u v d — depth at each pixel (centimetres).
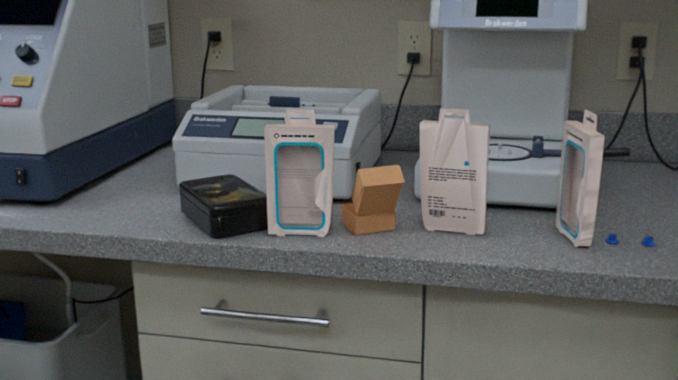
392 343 114.0
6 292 188.5
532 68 135.2
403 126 161.8
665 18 145.9
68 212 125.5
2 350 156.2
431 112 159.6
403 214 122.9
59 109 125.8
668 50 147.4
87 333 166.7
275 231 113.8
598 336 106.4
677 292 98.1
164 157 160.0
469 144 109.8
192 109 138.2
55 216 123.6
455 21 124.2
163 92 162.9
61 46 125.5
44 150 122.8
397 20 157.4
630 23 147.1
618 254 105.6
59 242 117.4
